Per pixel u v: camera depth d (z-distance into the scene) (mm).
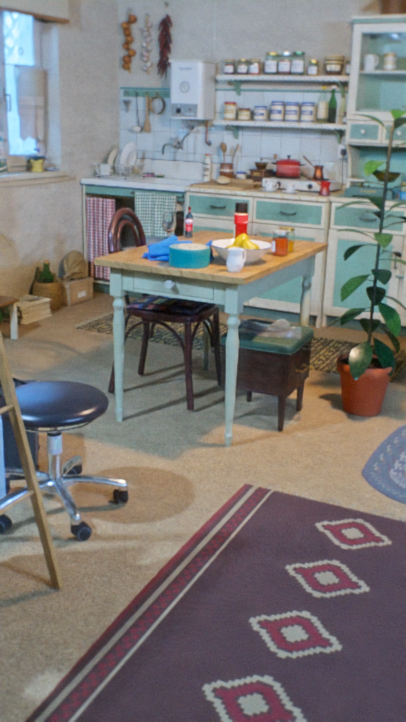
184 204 5432
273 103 5333
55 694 1880
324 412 3722
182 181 5843
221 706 1858
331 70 5089
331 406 3801
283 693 1906
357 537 2620
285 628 2146
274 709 1854
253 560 2466
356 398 3650
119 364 3450
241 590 2310
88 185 5754
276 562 2460
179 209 5516
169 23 5648
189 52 5678
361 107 5164
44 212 5464
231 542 2566
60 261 5719
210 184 5346
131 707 1846
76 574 2373
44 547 2273
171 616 2182
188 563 2440
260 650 2056
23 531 2604
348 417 3669
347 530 2662
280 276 3500
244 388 3480
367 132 4928
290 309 5229
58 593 2278
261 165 5482
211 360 4447
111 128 6023
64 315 5311
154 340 4782
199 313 3619
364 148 5269
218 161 5785
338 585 2349
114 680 1932
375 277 3518
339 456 3248
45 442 3297
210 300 3156
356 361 3539
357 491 2950
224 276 3034
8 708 1838
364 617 2203
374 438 3439
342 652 2057
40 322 5122
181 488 2932
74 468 2955
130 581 2346
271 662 2011
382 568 2444
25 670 1963
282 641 2093
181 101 5533
